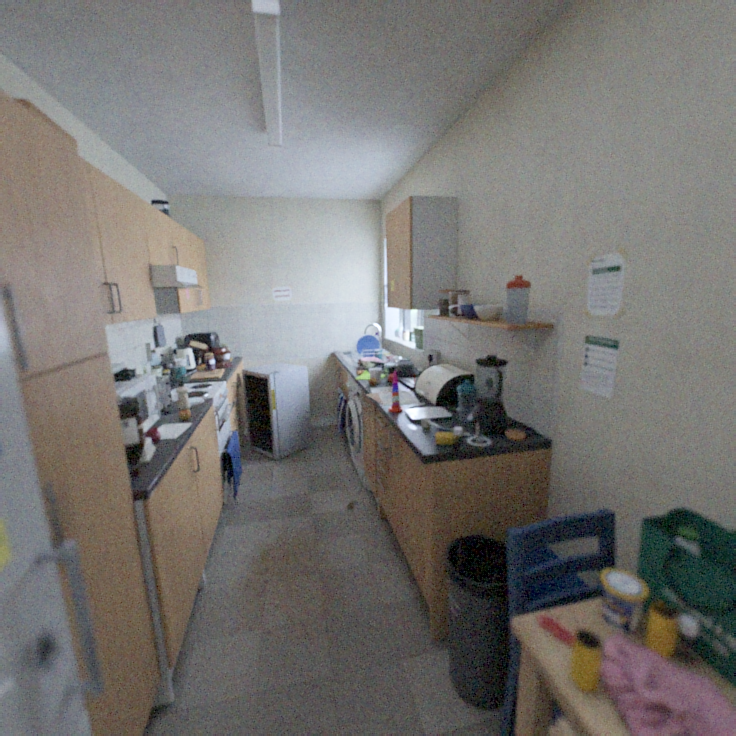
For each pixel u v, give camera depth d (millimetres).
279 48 1499
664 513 1156
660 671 803
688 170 1026
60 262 942
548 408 1649
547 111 1538
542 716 925
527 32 1529
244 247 3981
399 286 2606
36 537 683
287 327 4229
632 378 1235
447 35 1535
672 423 1114
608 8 1233
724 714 716
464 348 2400
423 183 2896
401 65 1729
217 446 2525
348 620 1814
